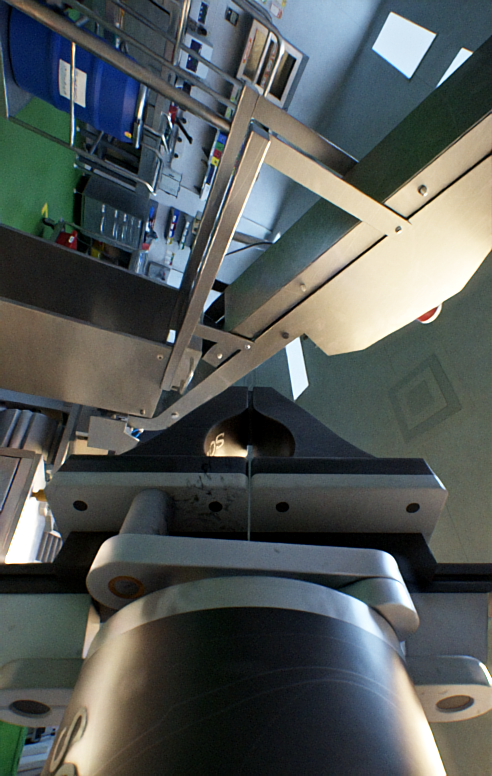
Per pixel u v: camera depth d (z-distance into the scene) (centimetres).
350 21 343.6
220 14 333.4
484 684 5.3
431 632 6.2
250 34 324.1
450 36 239.1
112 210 411.7
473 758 139.7
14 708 5.4
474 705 5.6
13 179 233.3
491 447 157.8
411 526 7.3
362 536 7.3
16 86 174.0
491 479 155.0
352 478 7.0
